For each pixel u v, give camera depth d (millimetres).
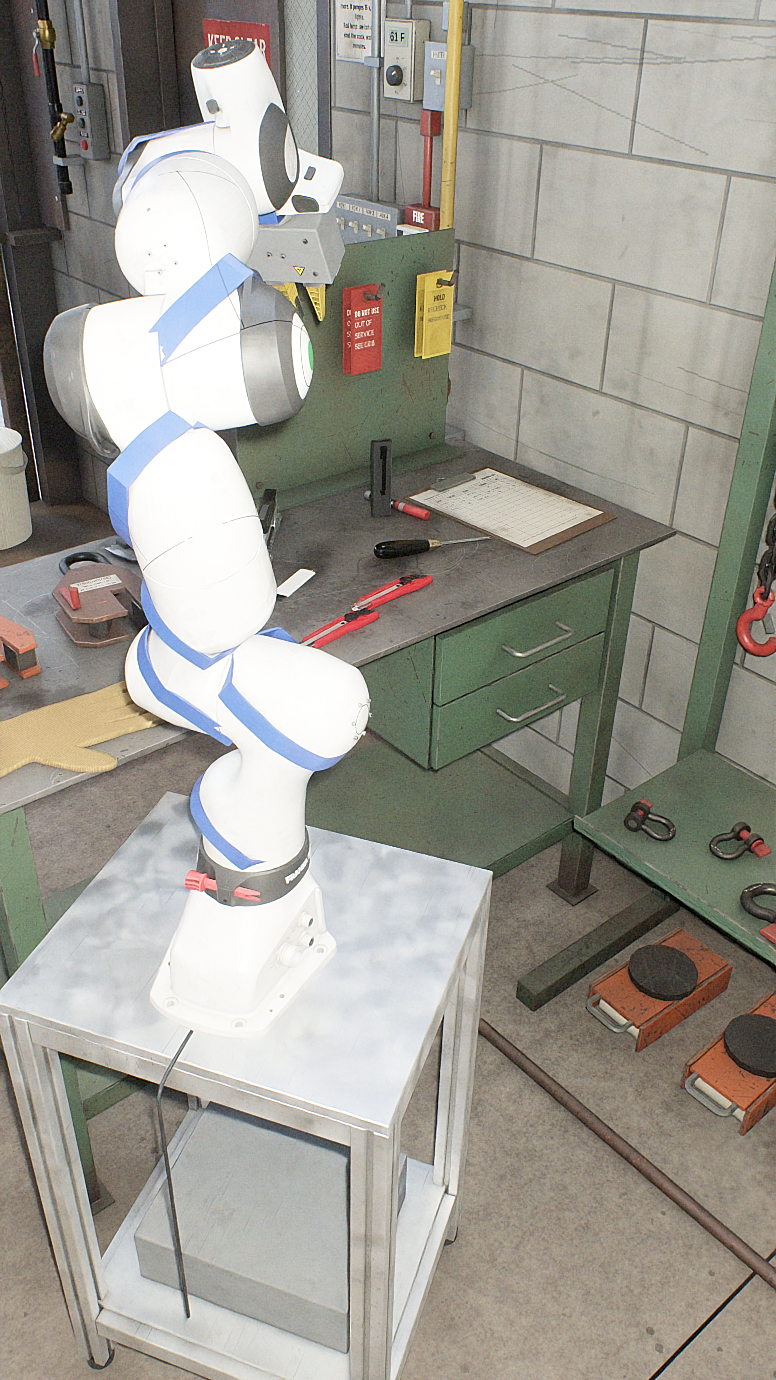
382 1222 1179
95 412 906
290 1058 1157
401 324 2112
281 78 2777
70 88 3265
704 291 1886
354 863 1407
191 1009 1197
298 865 1209
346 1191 1586
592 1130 1952
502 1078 2052
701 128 1792
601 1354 1649
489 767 2472
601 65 1893
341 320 2020
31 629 1670
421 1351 1649
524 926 2375
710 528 2040
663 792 2030
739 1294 1727
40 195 3595
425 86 2137
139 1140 1934
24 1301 1700
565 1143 1942
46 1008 1206
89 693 1514
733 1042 2004
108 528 3974
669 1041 2129
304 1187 1590
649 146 1874
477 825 2306
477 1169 1898
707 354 1922
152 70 3063
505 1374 1624
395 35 2164
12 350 3862
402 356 2147
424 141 2225
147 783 2762
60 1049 1222
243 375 887
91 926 1309
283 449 2062
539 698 2035
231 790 1134
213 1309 1546
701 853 1893
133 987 1233
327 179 1290
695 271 1886
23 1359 1631
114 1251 1624
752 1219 1830
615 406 2114
